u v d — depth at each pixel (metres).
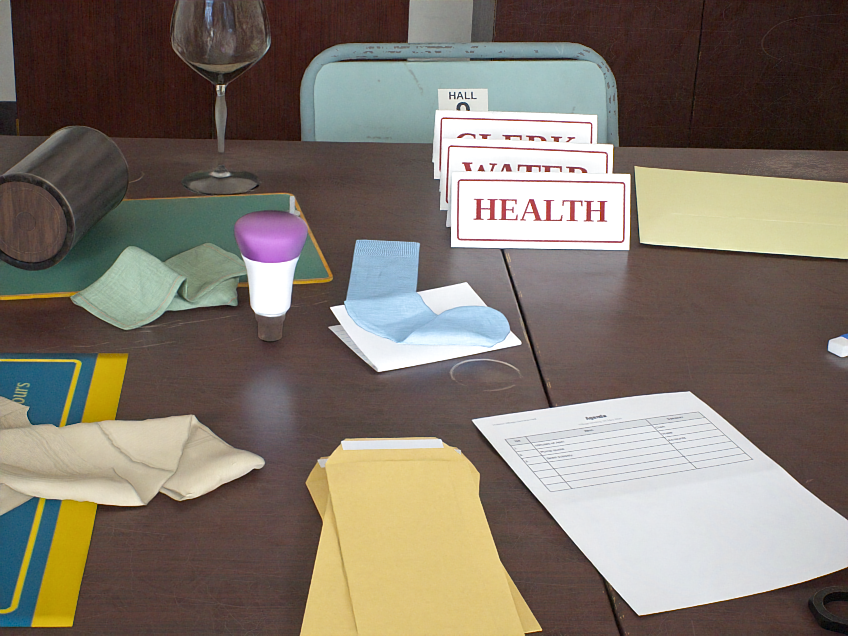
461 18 4.281
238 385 1.418
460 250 1.724
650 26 3.838
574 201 1.737
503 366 1.475
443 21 4.281
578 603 1.138
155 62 3.868
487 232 1.731
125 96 3.896
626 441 1.353
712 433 1.373
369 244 1.722
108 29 3.828
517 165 1.829
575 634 1.105
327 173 1.926
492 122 1.923
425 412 1.388
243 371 1.443
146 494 1.242
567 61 2.327
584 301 1.616
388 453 1.266
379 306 1.531
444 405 1.401
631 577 1.169
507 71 2.310
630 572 1.175
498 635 1.089
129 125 3.926
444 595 1.121
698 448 1.348
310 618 1.090
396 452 1.268
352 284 1.622
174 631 1.088
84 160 1.651
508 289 1.635
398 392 1.419
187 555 1.172
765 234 1.795
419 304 1.544
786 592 1.162
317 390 1.416
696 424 1.386
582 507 1.252
